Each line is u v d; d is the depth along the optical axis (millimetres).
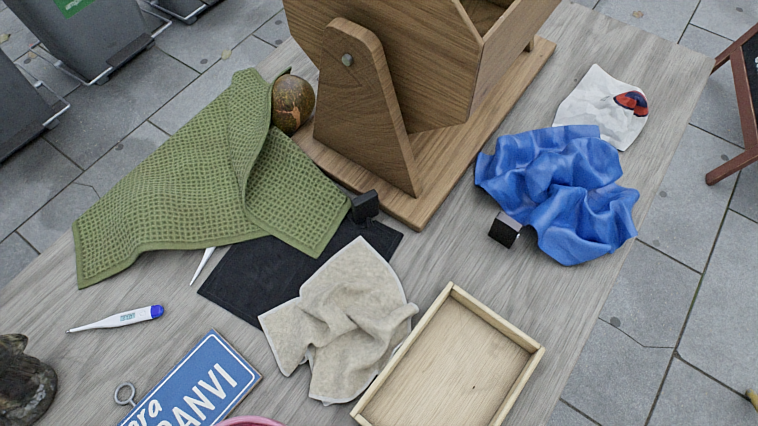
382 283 599
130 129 1720
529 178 619
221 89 1815
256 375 540
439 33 430
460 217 651
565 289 595
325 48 499
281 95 669
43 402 521
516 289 596
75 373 550
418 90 514
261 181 680
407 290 598
